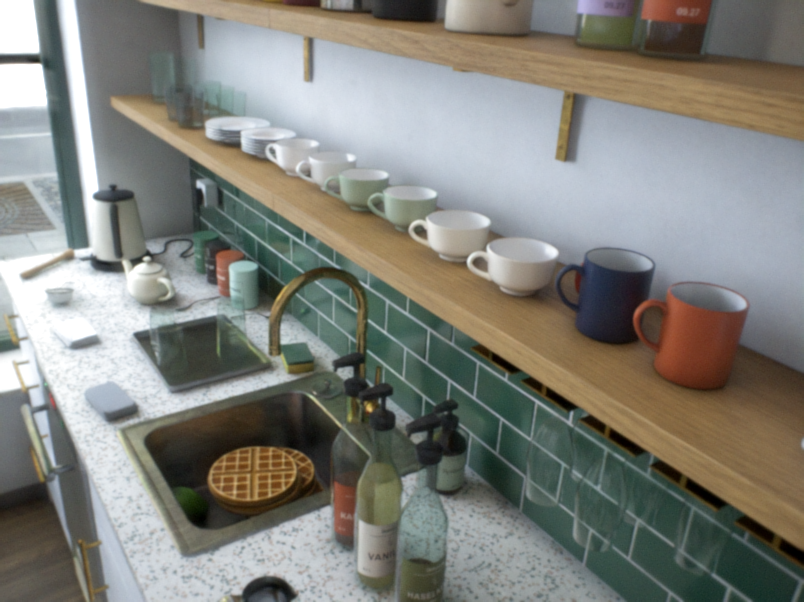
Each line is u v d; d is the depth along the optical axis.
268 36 1.784
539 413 1.202
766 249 0.832
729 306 0.790
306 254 1.823
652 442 0.713
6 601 2.193
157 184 2.441
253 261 2.130
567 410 0.812
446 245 1.054
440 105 1.276
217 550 1.178
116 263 2.191
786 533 0.611
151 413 1.523
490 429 1.323
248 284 1.972
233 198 2.166
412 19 1.082
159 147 2.399
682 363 0.765
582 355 0.830
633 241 0.986
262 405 1.601
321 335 1.842
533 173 1.119
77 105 2.352
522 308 0.940
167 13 2.262
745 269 0.858
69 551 2.390
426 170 1.348
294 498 1.437
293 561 1.165
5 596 2.210
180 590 1.100
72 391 1.584
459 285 0.999
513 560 1.192
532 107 1.094
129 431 1.457
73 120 2.452
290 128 1.781
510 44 0.807
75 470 1.613
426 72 1.291
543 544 1.230
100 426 1.472
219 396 1.596
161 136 1.856
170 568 1.138
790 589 0.881
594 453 1.115
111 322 1.892
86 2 2.126
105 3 2.155
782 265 0.820
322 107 1.628
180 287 2.116
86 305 1.975
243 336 1.840
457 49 0.840
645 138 0.938
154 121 1.895
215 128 1.698
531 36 0.937
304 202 1.312
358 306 1.428
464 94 1.217
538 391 0.846
